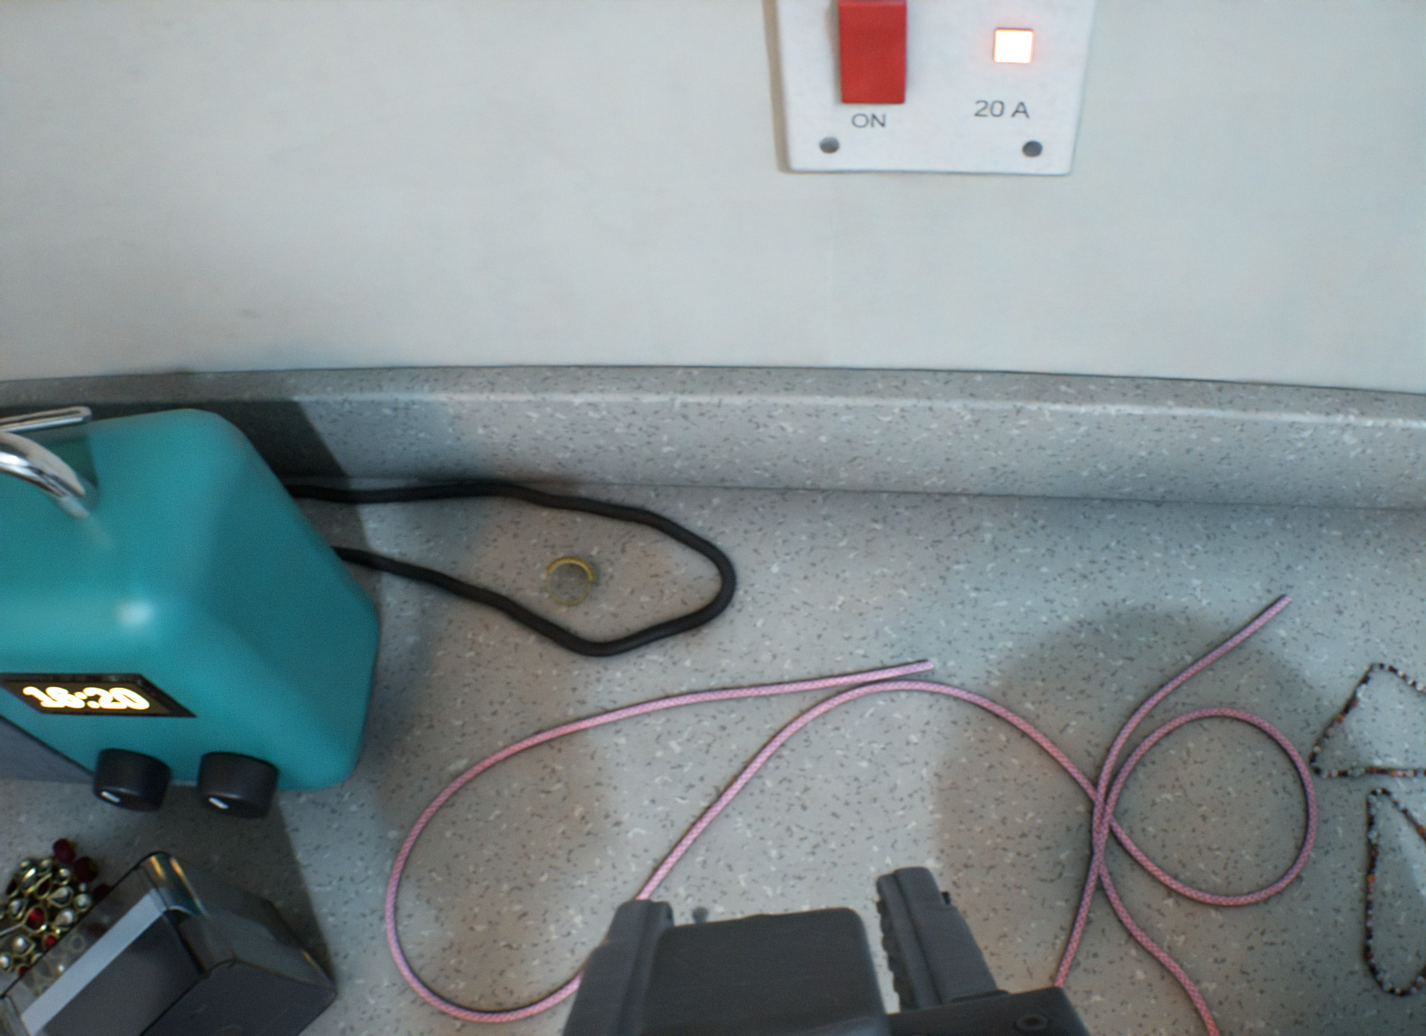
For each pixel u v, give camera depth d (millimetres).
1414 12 216
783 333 369
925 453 387
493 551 422
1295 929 292
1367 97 243
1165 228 300
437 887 341
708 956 105
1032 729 345
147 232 354
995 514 402
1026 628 371
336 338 400
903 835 333
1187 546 381
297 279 371
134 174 328
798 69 261
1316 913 293
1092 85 261
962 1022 111
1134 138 274
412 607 411
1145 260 313
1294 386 346
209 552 262
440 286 367
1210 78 251
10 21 268
